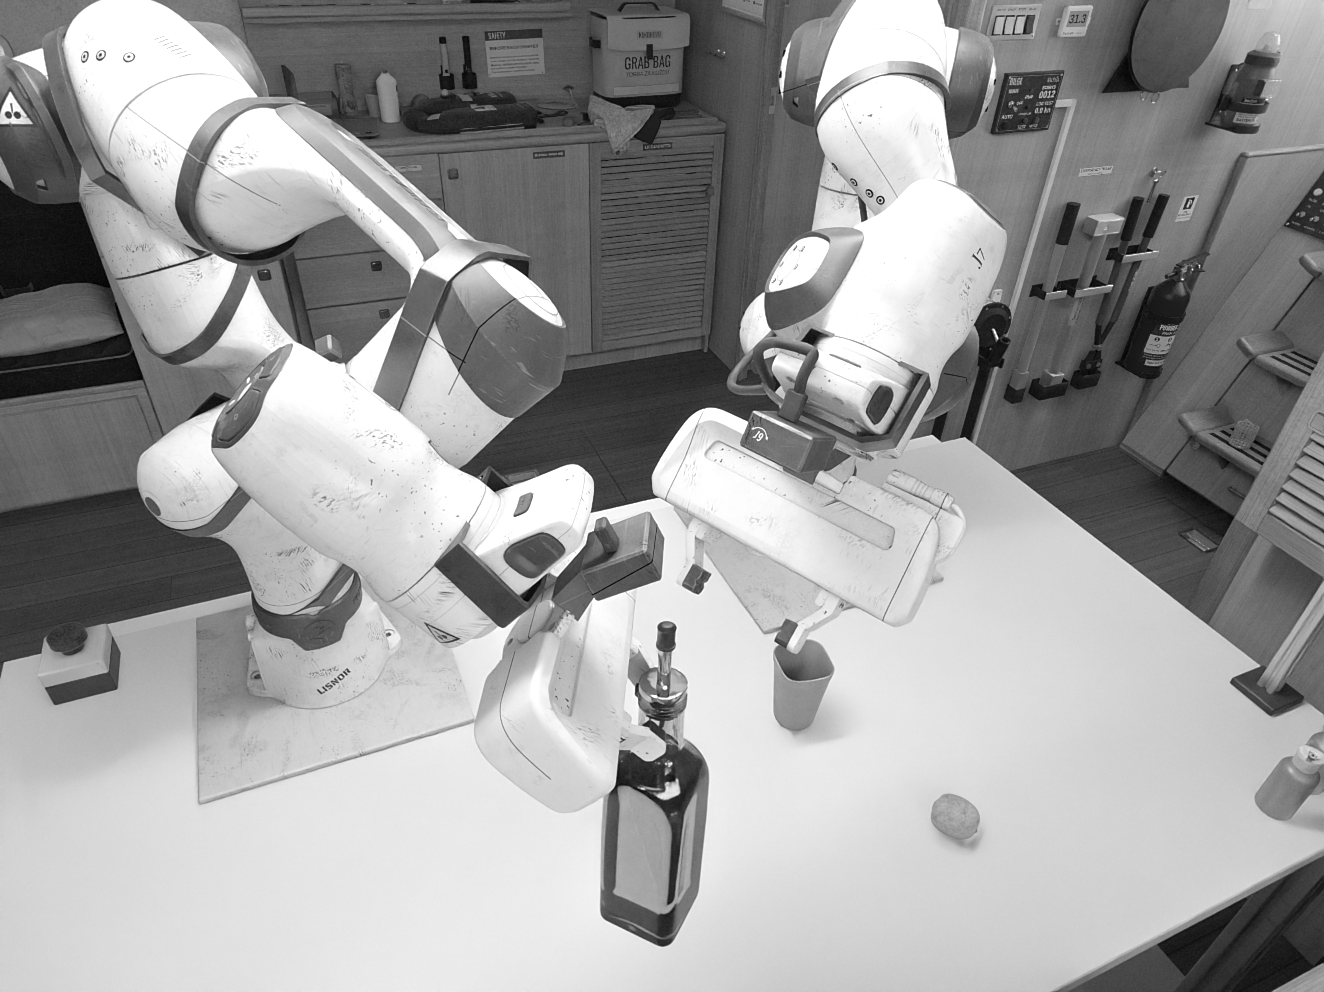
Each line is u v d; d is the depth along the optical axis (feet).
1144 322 8.887
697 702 3.561
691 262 10.903
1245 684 3.691
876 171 2.473
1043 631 3.963
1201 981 4.330
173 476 2.613
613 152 9.565
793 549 1.858
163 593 7.706
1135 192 8.078
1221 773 3.367
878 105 2.374
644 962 2.717
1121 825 3.167
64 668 3.364
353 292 9.502
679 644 3.821
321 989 2.621
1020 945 2.801
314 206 1.878
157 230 2.488
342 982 2.639
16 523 8.414
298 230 1.985
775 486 1.914
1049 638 3.928
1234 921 4.037
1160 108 7.625
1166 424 9.741
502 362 1.637
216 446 1.466
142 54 1.853
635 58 9.970
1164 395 9.806
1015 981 2.709
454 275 1.628
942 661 3.792
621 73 10.004
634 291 10.831
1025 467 9.807
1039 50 6.822
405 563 1.525
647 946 2.758
